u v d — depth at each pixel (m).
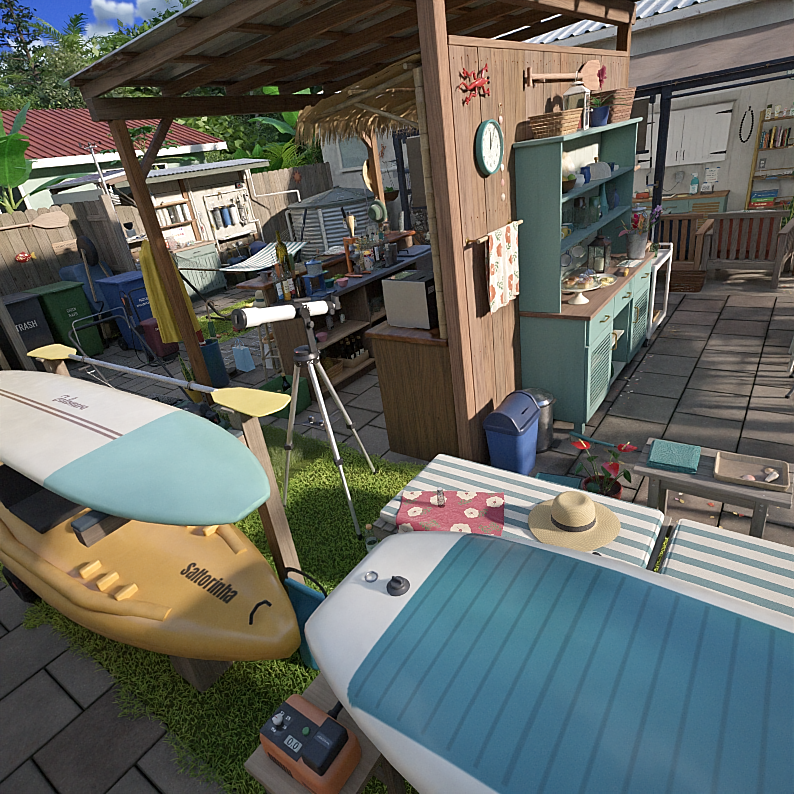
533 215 3.095
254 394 2.136
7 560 2.451
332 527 3.034
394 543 1.673
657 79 5.657
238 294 8.989
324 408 2.780
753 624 1.222
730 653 1.158
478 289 2.924
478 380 3.101
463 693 1.158
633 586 1.350
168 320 4.534
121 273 7.169
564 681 1.141
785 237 5.342
